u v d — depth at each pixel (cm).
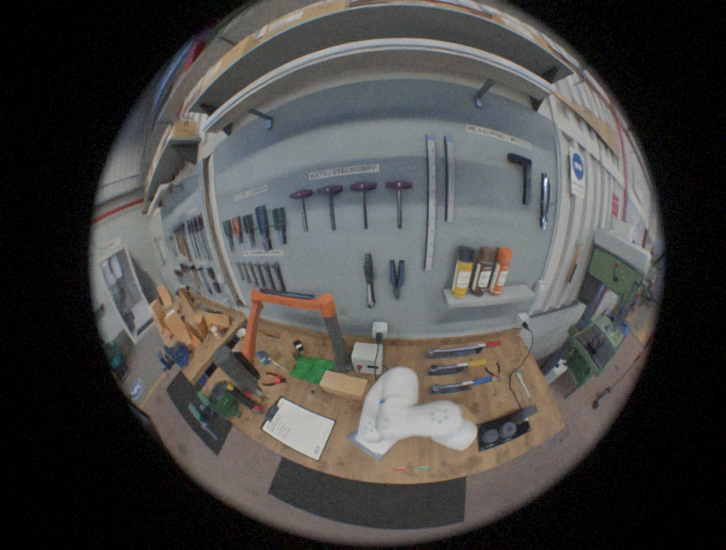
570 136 25.7
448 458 24.6
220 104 29.8
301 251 69.3
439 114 41.1
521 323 65.6
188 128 33.1
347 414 48.7
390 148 49.1
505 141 39.9
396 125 45.2
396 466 25.2
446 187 52.2
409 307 74.2
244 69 17.8
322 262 70.2
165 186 38.8
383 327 76.4
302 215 60.1
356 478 20.0
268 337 88.4
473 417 36.1
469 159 46.5
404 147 48.4
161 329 52.3
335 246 66.4
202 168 55.2
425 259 64.0
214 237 80.0
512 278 62.0
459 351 76.8
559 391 55.6
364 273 69.7
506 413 34.4
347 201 58.6
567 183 40.8
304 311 84.5
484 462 16.9
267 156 53.0
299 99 41.6
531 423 22.5
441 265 64.2
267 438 28.8
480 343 78.6
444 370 67.0
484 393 48.8
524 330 77.1
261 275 79.1
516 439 19.7
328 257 68.8
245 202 62.7
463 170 48.6
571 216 45.7
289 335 92.8
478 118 38.6
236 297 100.9
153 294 119.3
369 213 59.5
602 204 31.7
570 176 38.3
